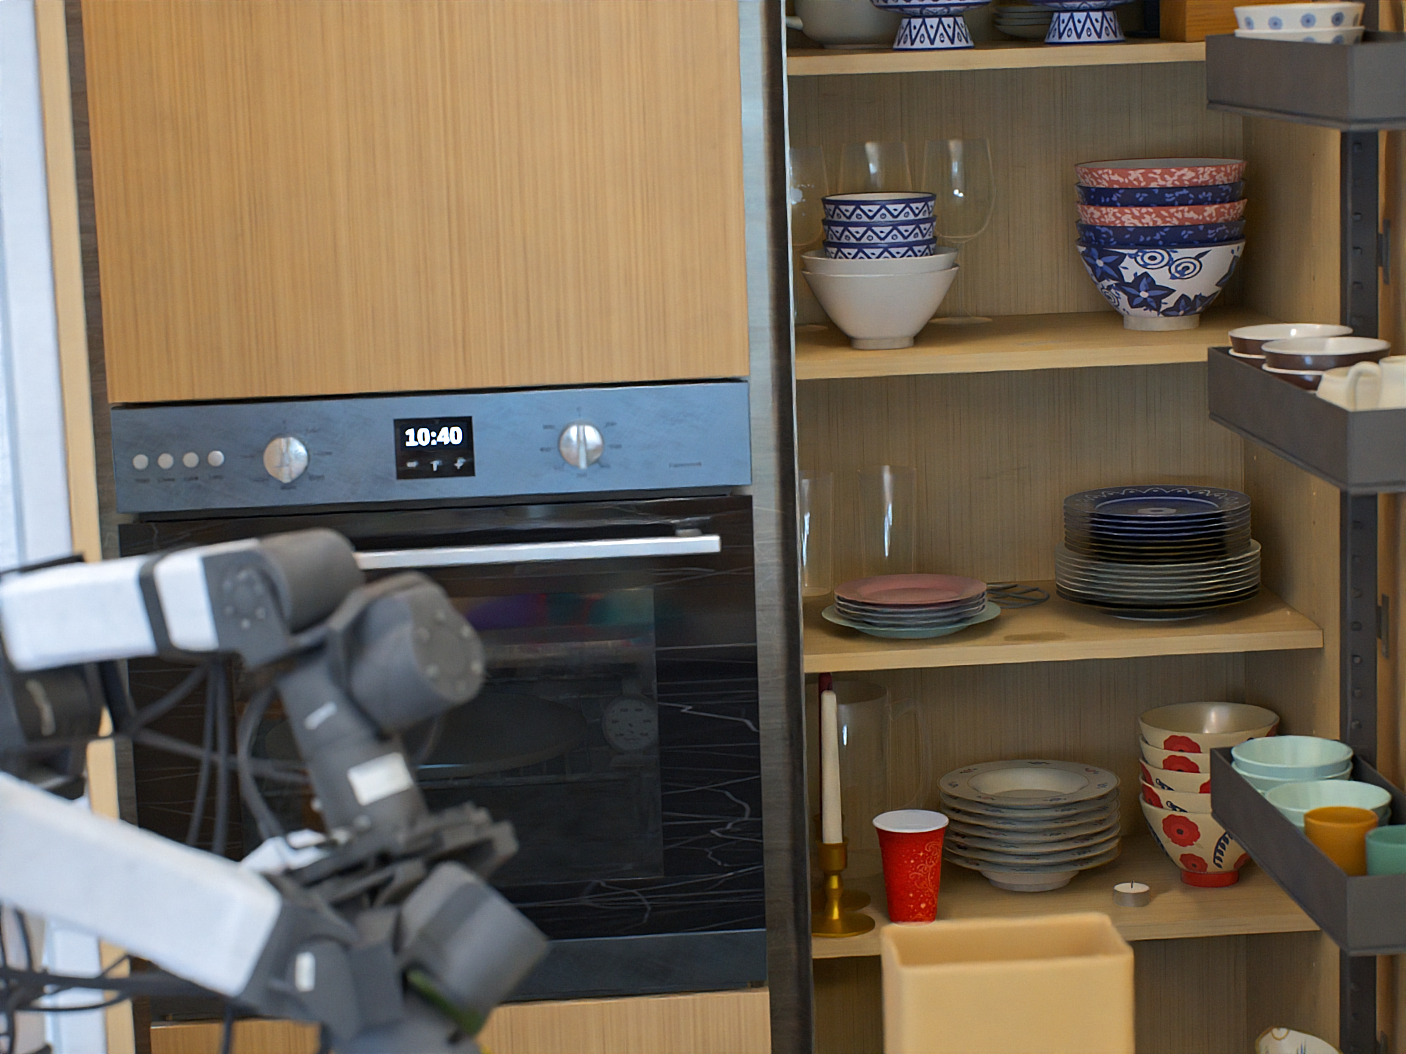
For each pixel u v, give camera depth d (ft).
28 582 6.347
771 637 10.119
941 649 10.737
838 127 11.526
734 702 9.970
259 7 9.494
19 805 5.203
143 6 9.467
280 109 9.550
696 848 10.041
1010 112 11.565
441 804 11.151
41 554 7.834
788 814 10.220
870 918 11.057
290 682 5.988
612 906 10.052
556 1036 10.110
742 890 10.076
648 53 9.607
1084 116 11.589
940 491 11.784
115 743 10.012
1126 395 11.777
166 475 9.710
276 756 10.487
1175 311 10.987
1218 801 9.868
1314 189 10.691
